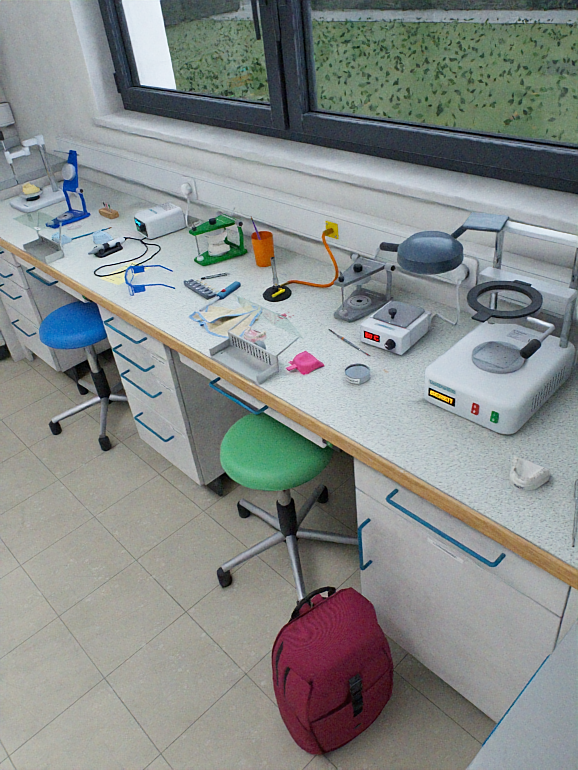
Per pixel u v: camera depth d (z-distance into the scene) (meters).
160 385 2.125
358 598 1.542
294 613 1.504
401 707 1.701
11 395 3.120
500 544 1.206
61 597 2.110
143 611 2.032
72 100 2.868
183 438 2.202
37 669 1.906
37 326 2.925
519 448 1.298
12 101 3.371
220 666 1.851
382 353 1.629
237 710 1.742
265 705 1.745
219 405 2.216
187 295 2.009
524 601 1.234
